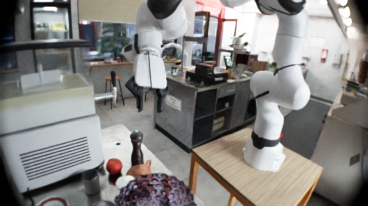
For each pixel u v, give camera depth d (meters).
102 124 2.839
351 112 1.301
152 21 0.542
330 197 1.501
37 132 0.482
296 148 2.572
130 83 0.494
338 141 1.411
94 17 3.300
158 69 0.532
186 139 2.236
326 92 5.027
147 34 0.524
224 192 1.733
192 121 2.083
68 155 0.566
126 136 0.914
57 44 0.460
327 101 5.036
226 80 2.271
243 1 0.537
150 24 0.539
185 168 2.030
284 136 2.907
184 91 2.100
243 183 0.646
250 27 6.167
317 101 5.103
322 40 4.851
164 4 0.445
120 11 3.608
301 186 0.634
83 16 3.158
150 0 0.455
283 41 0.586
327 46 4.778
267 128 0.679
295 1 0.480
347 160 1.361
